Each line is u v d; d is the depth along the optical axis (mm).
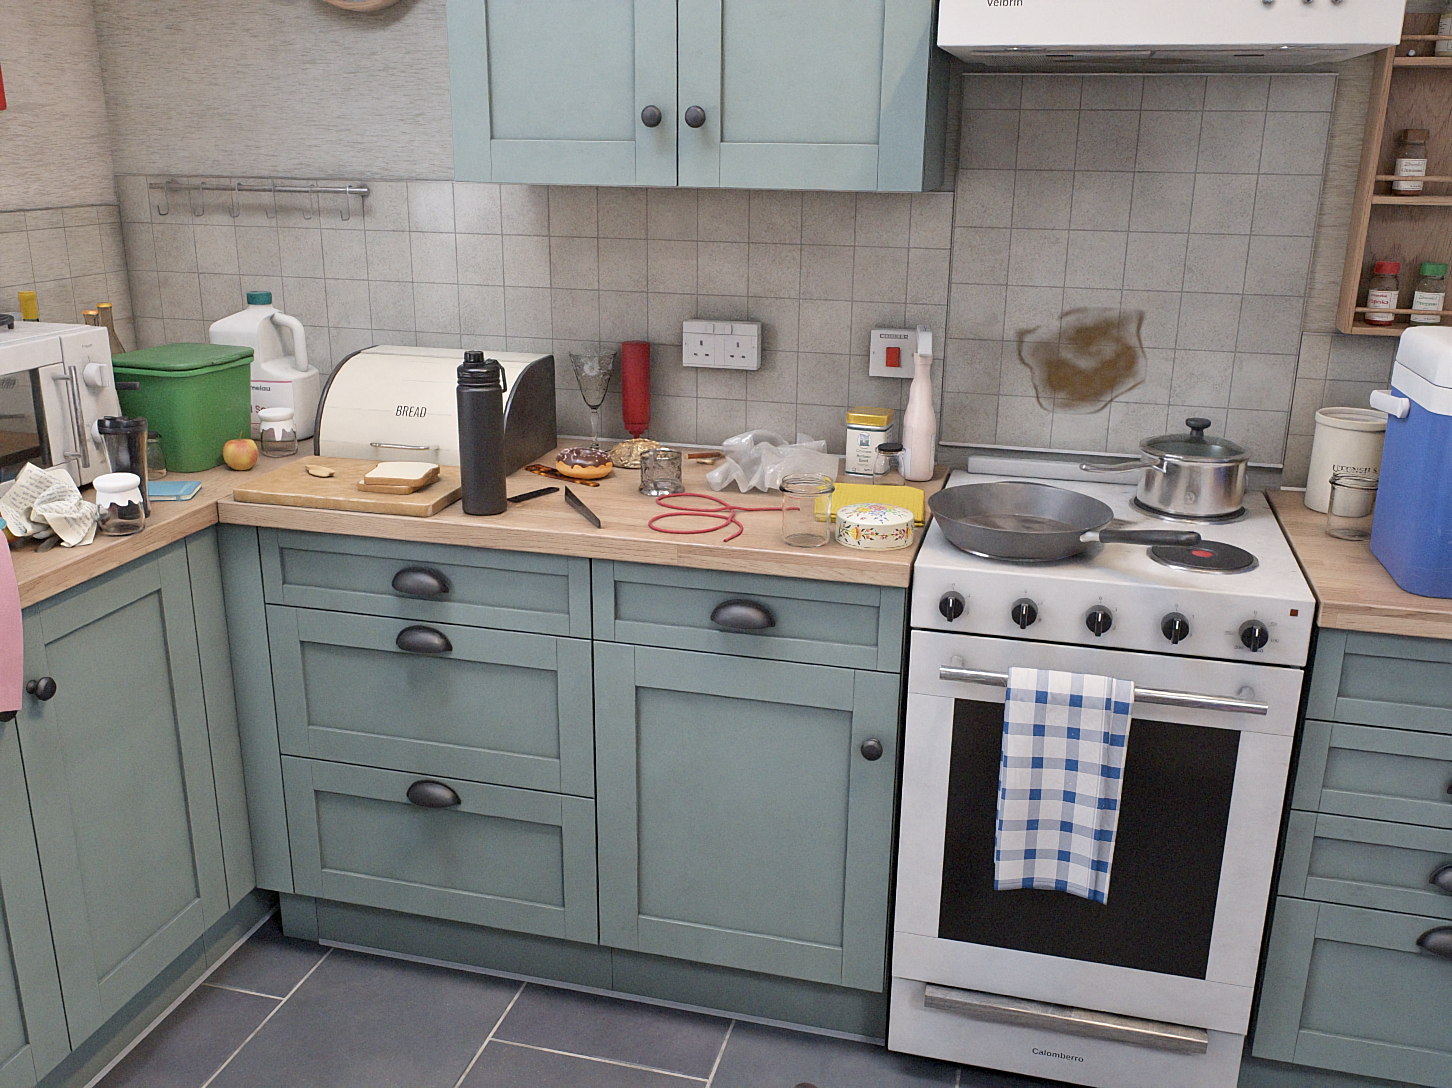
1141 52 1872
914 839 2043
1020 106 2262
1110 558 1952
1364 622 1771
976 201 2326
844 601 1979
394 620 2195
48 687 1845
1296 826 1901
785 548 1972
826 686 2027
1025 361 2385
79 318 2690
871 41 2006
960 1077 2196
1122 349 2335
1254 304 2259
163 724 2158
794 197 2406
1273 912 1953
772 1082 2178
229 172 2692
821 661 2017
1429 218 2154
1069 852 1908
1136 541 1818
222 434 2404
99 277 2735
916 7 1968
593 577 2076
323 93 2590
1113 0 1772
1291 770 1907
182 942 2245
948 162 2327
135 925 2134
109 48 2680
